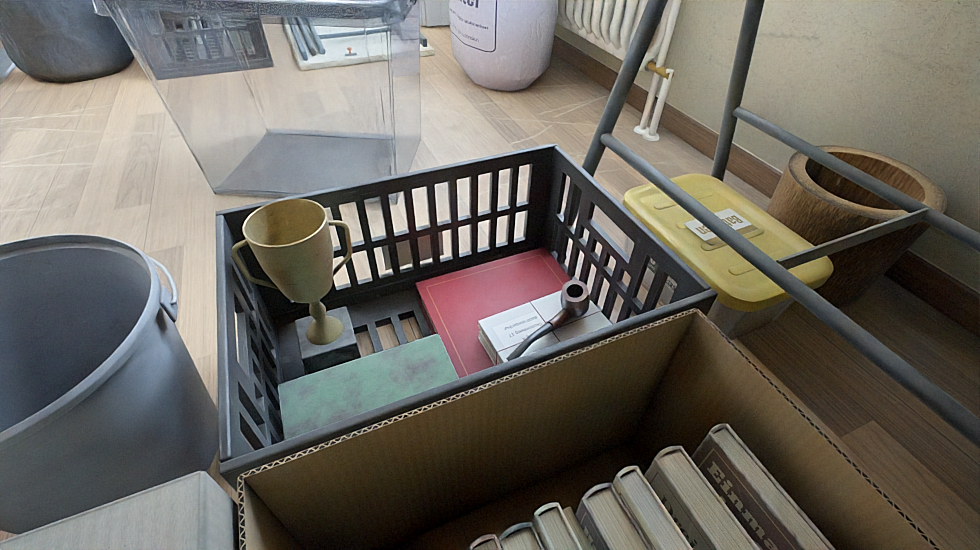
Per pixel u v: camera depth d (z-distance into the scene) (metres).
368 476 0.377
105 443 0.410
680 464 0.371
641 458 0.586
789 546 0.330
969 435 0.365
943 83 0.712
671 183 0.605
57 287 0.523
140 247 0.863
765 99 0.985
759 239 0.705
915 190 0.717
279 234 0.567
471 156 1.132
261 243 0.545
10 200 0.960
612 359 0.422
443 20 1.860
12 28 1.263
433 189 0.663
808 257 0.519
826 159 0.670
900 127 0.778
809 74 0.890
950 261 0.764
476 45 1.322
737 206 0.768
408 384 0.541
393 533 0.480
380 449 0.357
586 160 0.738
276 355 0.643
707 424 0.455
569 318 0.611
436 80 1.473
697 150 1.179
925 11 0.709
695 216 0.572
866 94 0.811
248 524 0.293
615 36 1.189
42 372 0.553
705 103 1.130
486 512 0.535
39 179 1.019
